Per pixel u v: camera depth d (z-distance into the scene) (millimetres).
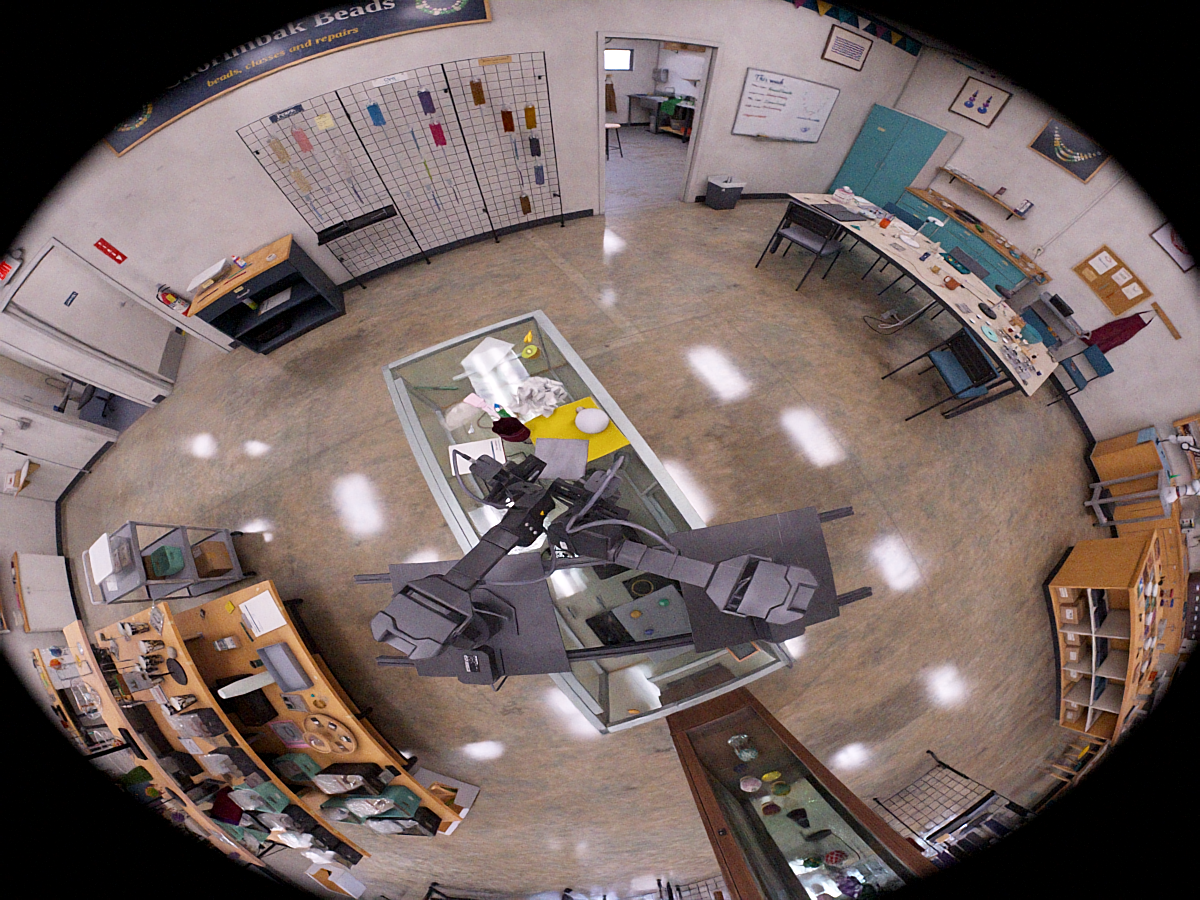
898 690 1341
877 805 909
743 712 986
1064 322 1467
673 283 2289
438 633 356
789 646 1513
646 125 4095
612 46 1899
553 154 1777
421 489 1818
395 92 802
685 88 2741
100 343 1209
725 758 902
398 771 860
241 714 800
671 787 1193
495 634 678
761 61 874
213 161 654
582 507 586
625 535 1034
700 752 922
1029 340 1264
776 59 828
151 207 641
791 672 1457
